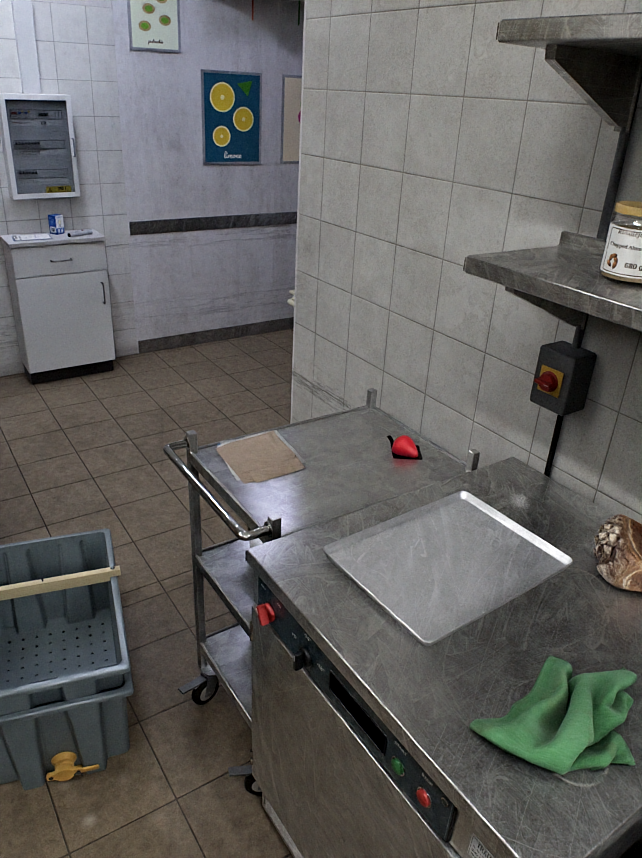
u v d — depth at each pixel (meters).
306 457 1.744
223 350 4.971
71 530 2.904
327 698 1.154
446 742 0.920
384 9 1.744
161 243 4.584
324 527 1.366
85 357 4.337
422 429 1.998
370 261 2.033
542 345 1.461
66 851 1.680
